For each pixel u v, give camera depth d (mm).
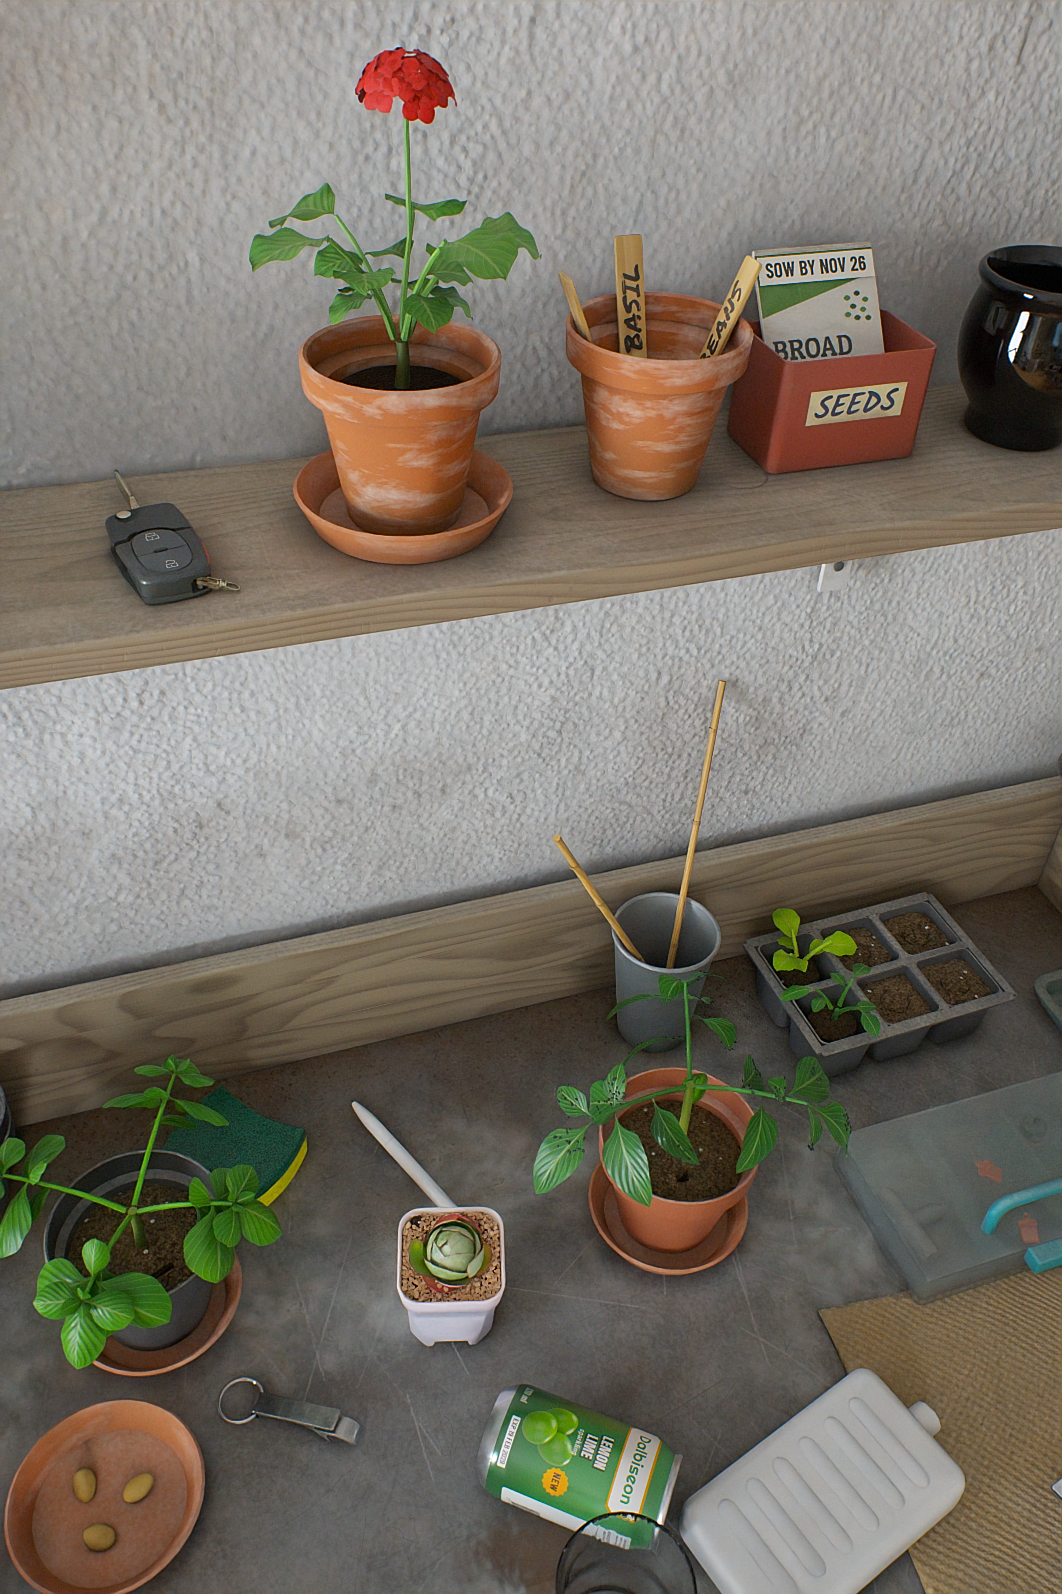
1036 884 1259
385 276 602
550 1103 1045
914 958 1103
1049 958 1186
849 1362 891
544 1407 798
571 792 1027
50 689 823
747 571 717
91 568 664
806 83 739
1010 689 1127
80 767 866
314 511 699
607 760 1018
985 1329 913
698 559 701
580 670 955
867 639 1031
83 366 706
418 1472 828
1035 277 804
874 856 1145
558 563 685
